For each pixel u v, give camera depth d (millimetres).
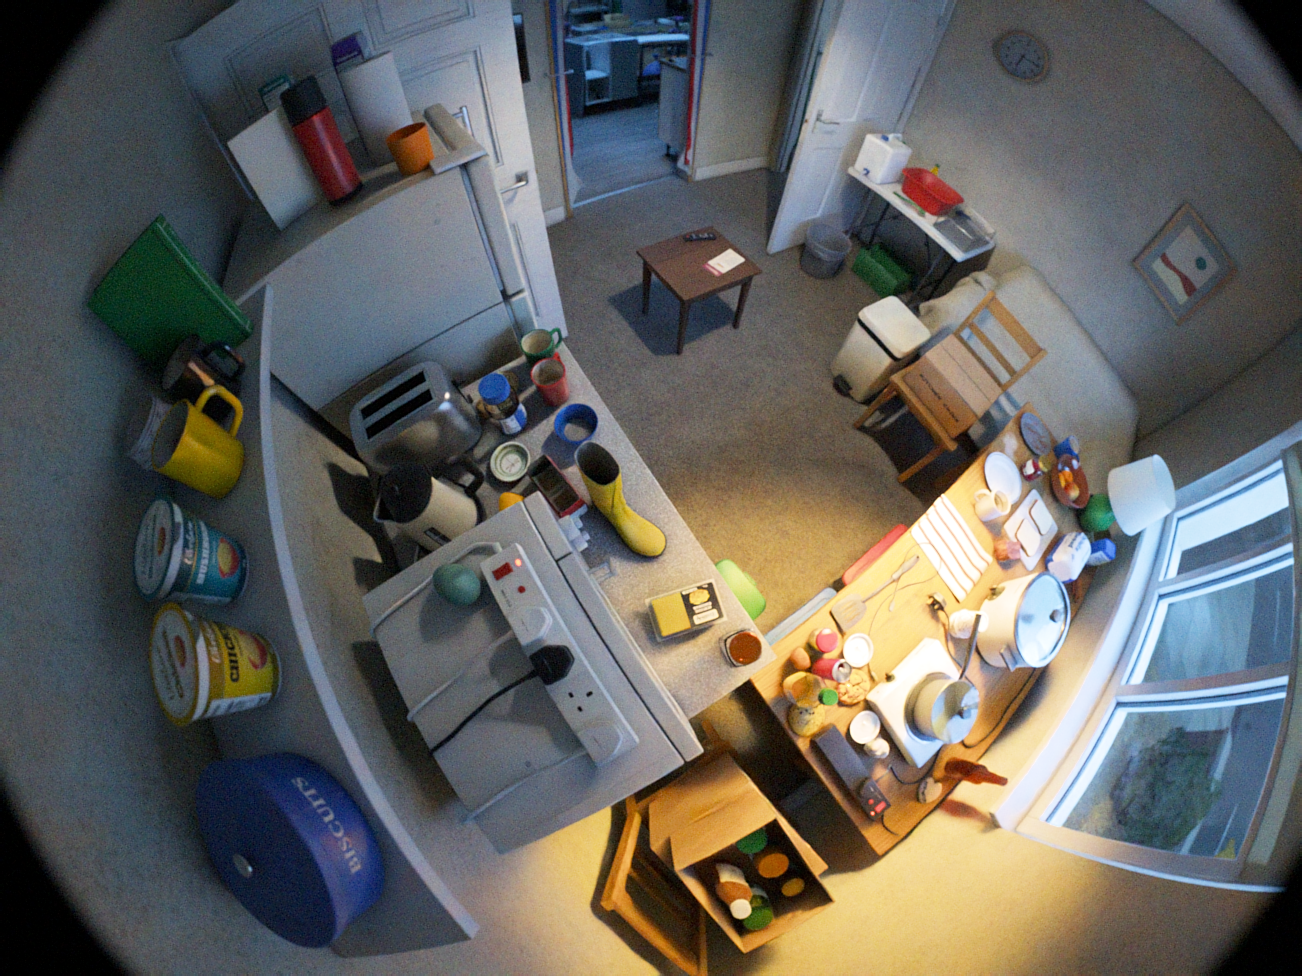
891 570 1044
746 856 745
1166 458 1087
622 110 3444
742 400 2086
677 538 885
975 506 1123
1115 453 1426
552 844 707
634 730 507
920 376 1556
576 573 585
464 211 633
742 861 739
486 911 371
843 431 2060
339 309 617
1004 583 996
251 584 267
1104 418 1449
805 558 1807
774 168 2976
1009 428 1260
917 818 778
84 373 135
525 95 1616
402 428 735
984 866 499
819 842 1008
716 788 896
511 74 852
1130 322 1253
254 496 298
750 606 1504
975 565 1050
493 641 538
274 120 325
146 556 162
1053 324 1538
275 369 597
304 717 232
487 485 901
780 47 1925
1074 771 568
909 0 941
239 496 296
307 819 154
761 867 652
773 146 2825
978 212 1795
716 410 2054
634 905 623
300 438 704
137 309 197
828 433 2049
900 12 1012
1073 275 1462
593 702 492
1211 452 747
